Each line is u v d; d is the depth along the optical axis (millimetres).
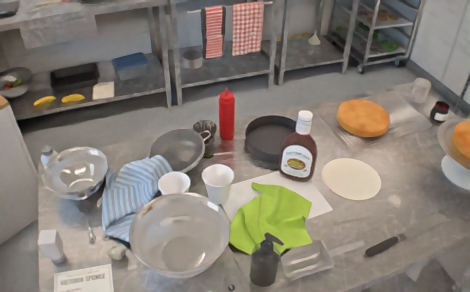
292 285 959
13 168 1912
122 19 3114
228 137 1385
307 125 1126
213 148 1361
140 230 957
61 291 916
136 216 951
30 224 2137
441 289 1660
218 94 3223
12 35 2847
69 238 1046
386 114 1458
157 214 1007
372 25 3184
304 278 975
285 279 973
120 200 1141
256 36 2824
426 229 1090
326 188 1224
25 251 1991
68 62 3160
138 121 2921
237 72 3117
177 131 1316
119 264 991
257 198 1099
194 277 942
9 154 1863
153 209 994
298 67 3296
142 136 2787
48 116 2944
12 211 2002
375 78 3495
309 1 3633
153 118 2954
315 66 3627
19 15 2286
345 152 1359
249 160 1318
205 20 2595
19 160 1926
